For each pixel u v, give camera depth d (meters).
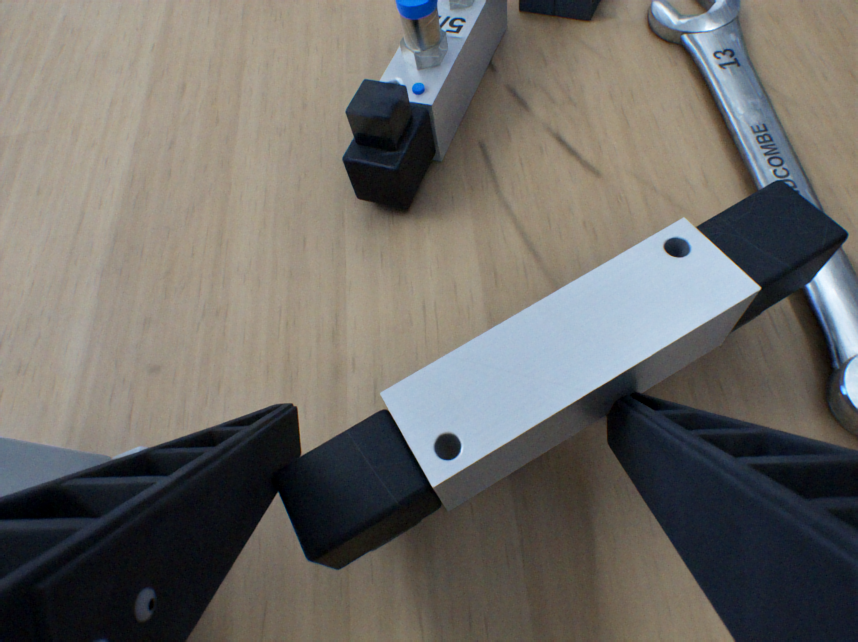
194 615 0.077
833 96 0.181
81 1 0.277
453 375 0.108
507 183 0.185
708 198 0.171
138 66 0.245
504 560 0.133
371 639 0.130
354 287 0.175
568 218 0.175
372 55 0.225
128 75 0.244
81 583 0.055
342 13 0.241
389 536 0.115
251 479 0.100
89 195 0.213
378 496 0.104
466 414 0.104
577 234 0.172
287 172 0.202
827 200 0.164
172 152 0.217
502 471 0.116
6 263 0.203
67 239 0.204
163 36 0.253
